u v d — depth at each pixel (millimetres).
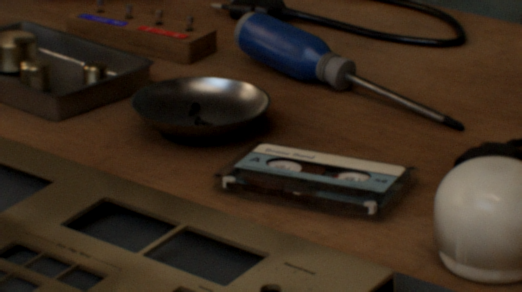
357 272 732
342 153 921
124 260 754
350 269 734
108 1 1200
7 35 1052
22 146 871
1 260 761
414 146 931
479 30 1139
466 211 753
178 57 1067
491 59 1079
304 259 745
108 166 901
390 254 797
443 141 939
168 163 905
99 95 985
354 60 1075
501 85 1030
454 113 982
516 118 975
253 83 1031
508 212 748
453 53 1090
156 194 811
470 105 996
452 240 763
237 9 1151
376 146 931
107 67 1010
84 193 817
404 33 1131
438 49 1098
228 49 1096
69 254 762
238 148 927
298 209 847
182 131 912
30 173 847
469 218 752
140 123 964
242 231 772
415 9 1180
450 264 774
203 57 1078
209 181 881
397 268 782
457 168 775
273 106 992
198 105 960
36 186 859
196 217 787
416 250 801
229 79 979
